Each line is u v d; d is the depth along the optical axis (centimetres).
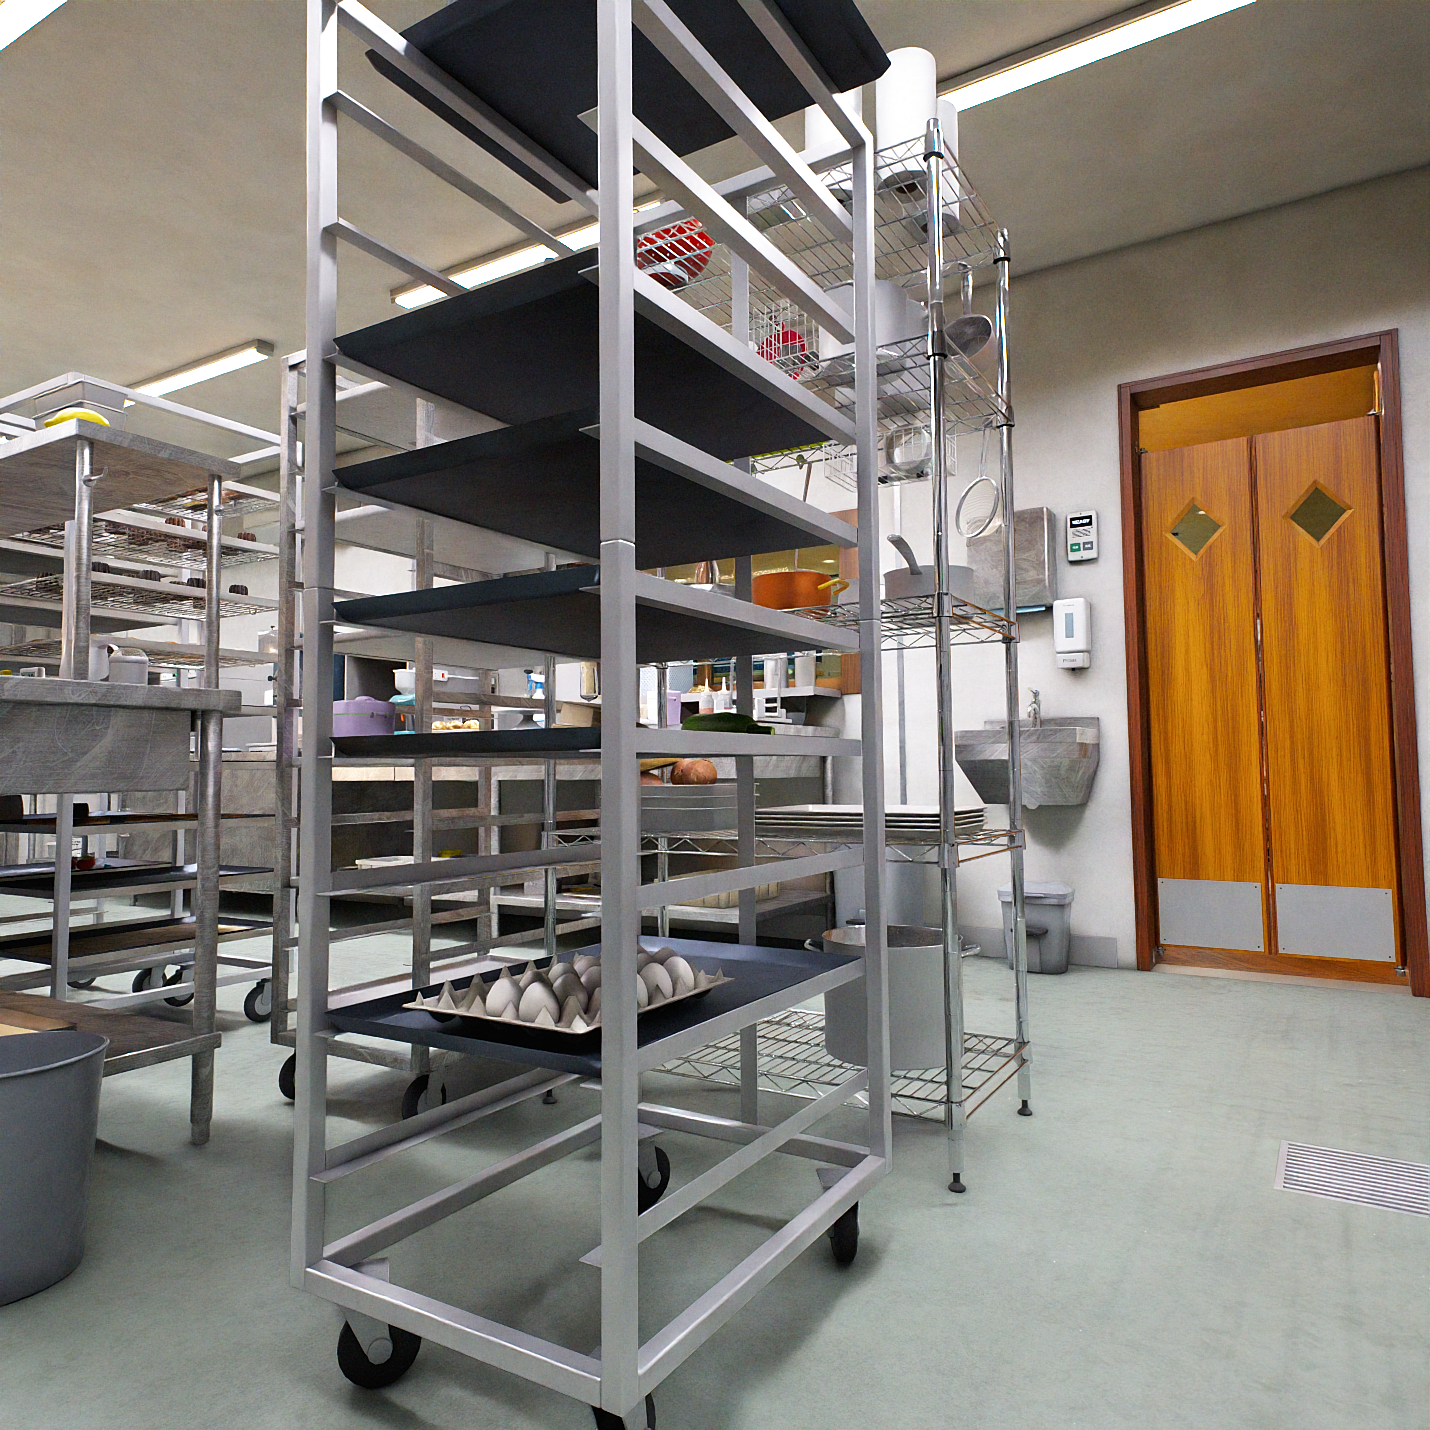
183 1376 117.1
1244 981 322.8
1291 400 505.8
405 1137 123.7
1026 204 327.2
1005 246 209.6
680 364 120.7
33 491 208.3
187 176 308.9
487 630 124.5
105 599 280.3
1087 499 357.4
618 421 94.3
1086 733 333.4
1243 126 290.2
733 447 151.7
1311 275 325.0
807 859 129.3
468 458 107.3
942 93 269.0
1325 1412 108.8
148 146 294.5
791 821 190.4
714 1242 147.2
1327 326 322.0
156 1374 117.6
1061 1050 245.1
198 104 276.3
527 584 101.3
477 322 109.1
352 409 217.8
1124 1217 154.6
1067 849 355.4
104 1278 140.1
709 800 205.8
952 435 215.8
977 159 302.9
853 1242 137.9
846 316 146.9
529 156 151.7
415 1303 103.7
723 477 115.0
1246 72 268.1
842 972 136.9
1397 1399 111.2
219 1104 212.2
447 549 238.6
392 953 386.6
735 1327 125.0
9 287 378.4
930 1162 176.2
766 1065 234.3
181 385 458.1
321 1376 116.4
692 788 206.5
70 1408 111.9
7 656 281.1
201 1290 136.2
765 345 227.5
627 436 95.2
